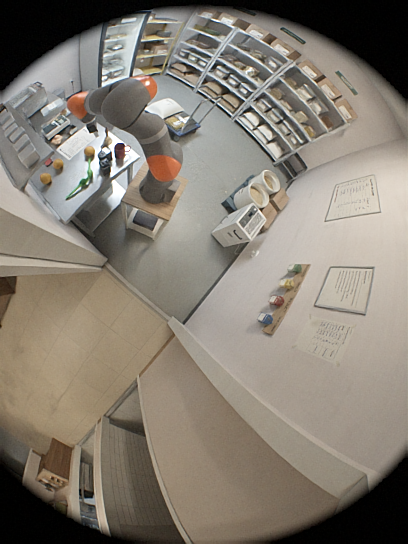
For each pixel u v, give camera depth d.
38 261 0.405
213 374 0.861
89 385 1.568
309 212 1.527
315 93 0.971
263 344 0.949
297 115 1.430
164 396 1.206
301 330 0.805
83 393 1.523
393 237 0.526
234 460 0.462
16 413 0.891
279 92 1.225
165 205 1.075
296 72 0.818
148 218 1.575
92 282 1.609
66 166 0.739
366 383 0.336
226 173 2.165
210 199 2.087
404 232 0.448
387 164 0.691
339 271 0.812
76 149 0.744
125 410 1.741
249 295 1.426
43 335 1.348
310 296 0.907
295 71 0.809
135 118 0.349
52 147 0.651
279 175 2.600
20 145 0.212
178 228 1.950
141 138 0.471
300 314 0.884
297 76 0.888
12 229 0.207
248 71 1.100
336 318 0.665
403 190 0.480
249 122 2.064
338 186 1.322
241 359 0.989
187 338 1.362
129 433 1.636
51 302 1.408
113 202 1.449
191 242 2.019
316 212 1.417
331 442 0.269
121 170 0.913
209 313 1.717
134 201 0.994
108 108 0.267
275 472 0.304
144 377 1.683
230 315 1.430
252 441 0.508
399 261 0.446
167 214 1.084
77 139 0.729
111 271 1.688
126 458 1.116
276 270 1.367
